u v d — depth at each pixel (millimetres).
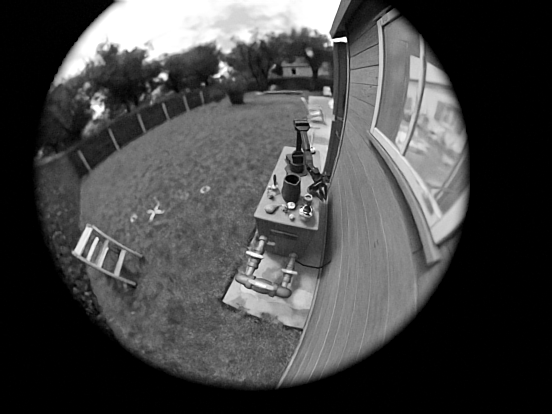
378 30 197
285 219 766
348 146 990
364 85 560
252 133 3780
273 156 2659
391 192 341
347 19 420
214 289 966
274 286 485
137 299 713
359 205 632
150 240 1425
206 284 1006
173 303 789
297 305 756
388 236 294
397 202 295
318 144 2918
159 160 3441
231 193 2040
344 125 1103
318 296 726
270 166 2395
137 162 3734
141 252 1217
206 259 1240
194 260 1228
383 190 403
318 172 676
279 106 6879
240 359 379
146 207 1961
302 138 774
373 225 424
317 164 1147
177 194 2147
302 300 783
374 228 408
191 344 462
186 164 2920
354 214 678
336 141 1446
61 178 1598
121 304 603
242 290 943
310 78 15075
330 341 237
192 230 1562
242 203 1810
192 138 4351
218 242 1408
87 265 827
